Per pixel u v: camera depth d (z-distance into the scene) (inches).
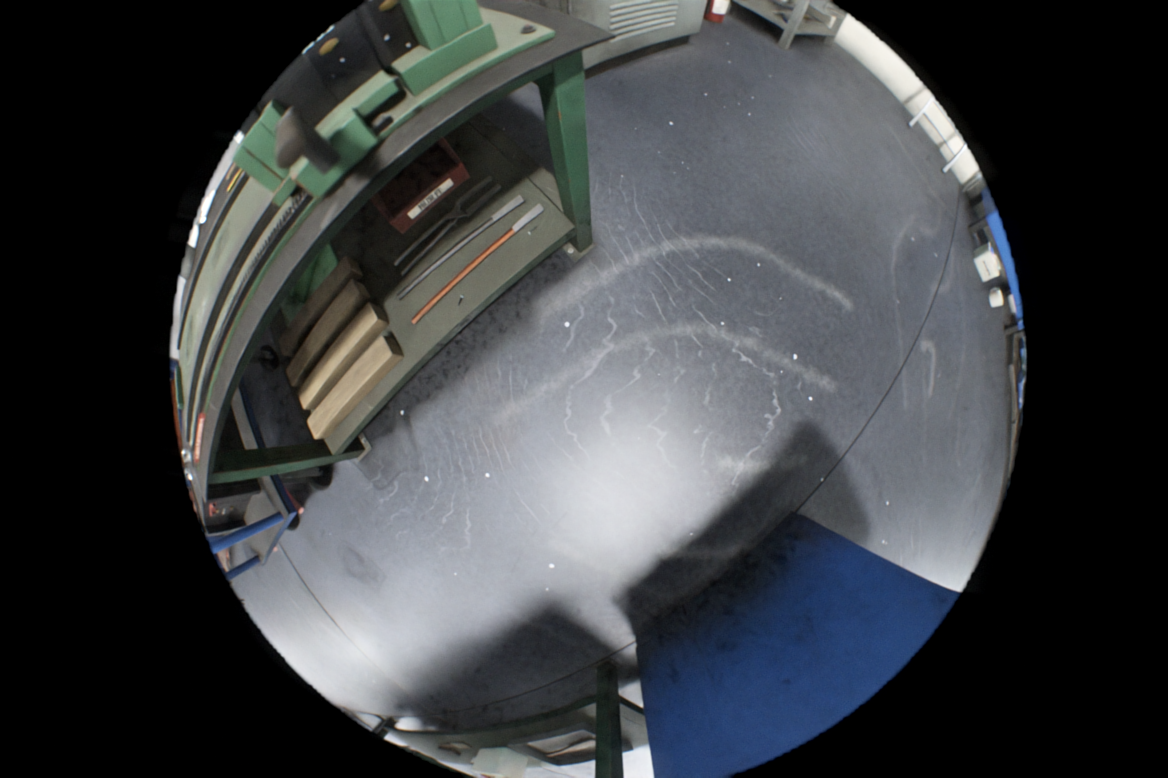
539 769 29.45
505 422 37.00
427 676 33.00
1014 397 33.46
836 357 37.58
